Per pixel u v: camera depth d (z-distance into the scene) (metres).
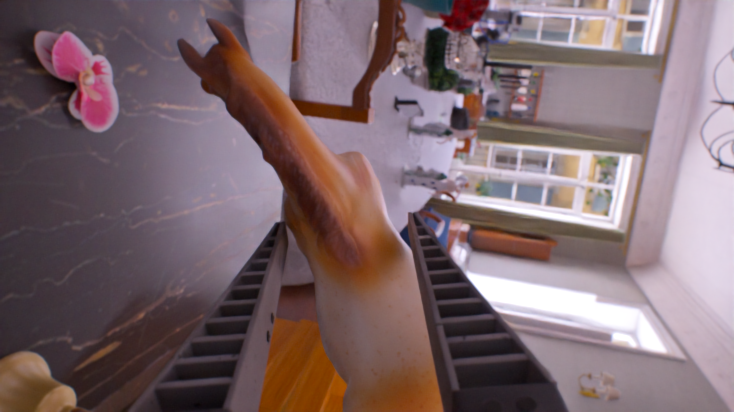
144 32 0.559
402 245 0.202
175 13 0.604
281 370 0.775
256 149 0.853
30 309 0.468
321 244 0.182
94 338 0.552
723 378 4.756
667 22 7.439
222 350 0.139
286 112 0.168
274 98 0.167
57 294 0.495
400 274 0.192
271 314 0.165
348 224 0.181
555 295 6.589
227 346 0.139
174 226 0.663
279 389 0.740
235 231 0.823
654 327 5.881
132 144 0.566
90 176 0.514
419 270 0.173
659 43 7.515
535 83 8.061
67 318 0.512
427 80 2.104
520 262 7.912
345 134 1.391
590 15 7.934
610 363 4.937
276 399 0.722
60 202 0.483
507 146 8.613
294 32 1.009
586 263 8.208
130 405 0.628
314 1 1.045
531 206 8.691
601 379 4.409
